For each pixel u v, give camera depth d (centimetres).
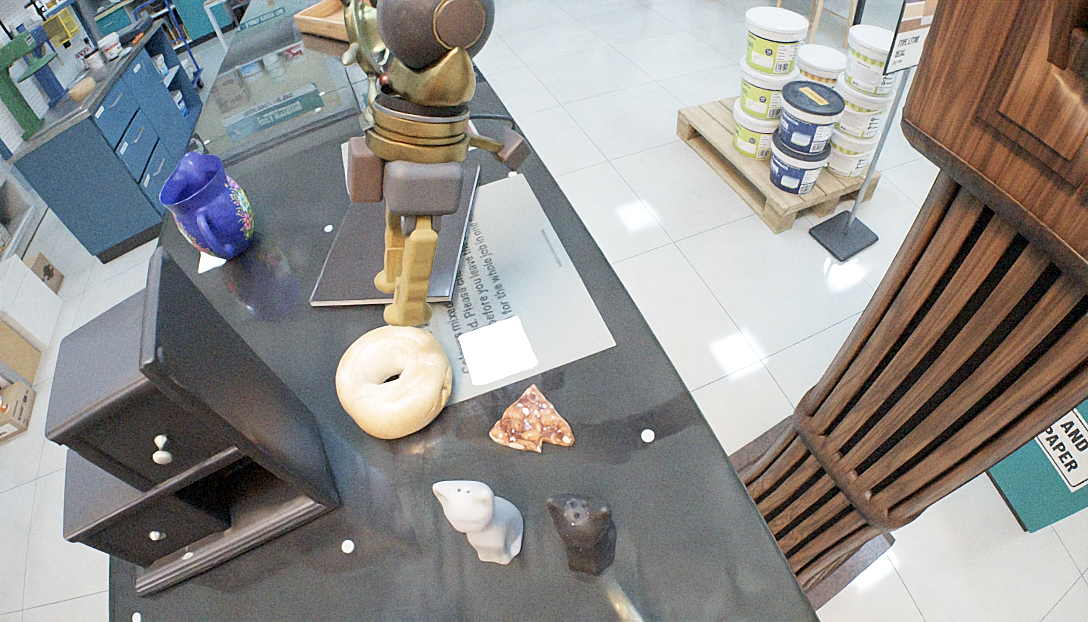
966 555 109.7
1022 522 108.9
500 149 36.5
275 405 36.9
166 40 282.7
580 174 225.6
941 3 26.8
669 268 186.4
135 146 219.9
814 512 76.5
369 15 63.2
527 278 54.5
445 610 35.2
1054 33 19.8
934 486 49.5
